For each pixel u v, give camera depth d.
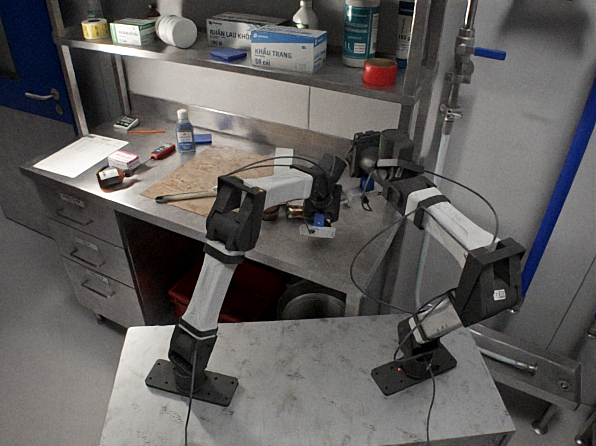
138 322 1.854
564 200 1.241
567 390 1.560
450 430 0.897
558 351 1.645
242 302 2.015
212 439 0.875
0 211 2.898
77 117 1.744
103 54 1.910
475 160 1.419
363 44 1.241
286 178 0.963
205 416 0.916
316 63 1.233
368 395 0.965
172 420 0.906
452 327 0.815
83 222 1.638
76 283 1.941
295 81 1.227
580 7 1.076
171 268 1.900
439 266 1.695
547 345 1.654
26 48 1.863
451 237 0.760
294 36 1.191
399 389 0.968
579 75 1.158
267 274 1.942
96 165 1.603
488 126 1.344
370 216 1.374
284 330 1.110
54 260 2.515
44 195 1.673
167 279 1.894
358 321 1.138
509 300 0.717
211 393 0.950
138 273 1.708
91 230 1.640
